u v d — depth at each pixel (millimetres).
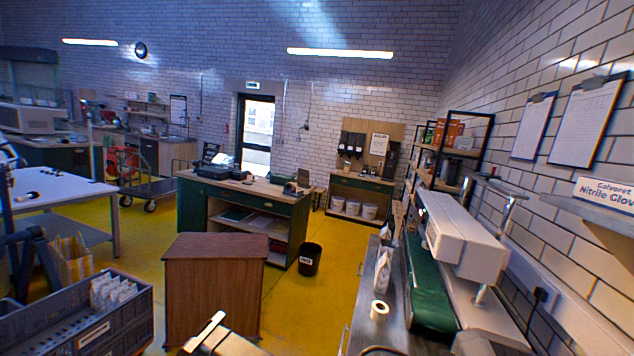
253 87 4758
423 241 1048
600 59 832
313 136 4602
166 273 1407
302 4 4255
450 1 3575
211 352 375
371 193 4412
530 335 904
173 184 4067
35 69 6873
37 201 1763
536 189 1035
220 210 2913
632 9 747
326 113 4447
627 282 610
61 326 1277
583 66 904
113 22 5692
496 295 1127
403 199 3623
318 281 2463
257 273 1546
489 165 1542
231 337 405
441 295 1002
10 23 6910
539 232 964
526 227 1051
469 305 941
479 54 2209
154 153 5133
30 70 6948
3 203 1473
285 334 1790
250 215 2940
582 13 965
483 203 1520
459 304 939
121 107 6078
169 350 1553
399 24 3834
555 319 752
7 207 1492
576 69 937
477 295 947
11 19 6865
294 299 2162
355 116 4291
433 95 3851
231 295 1541
